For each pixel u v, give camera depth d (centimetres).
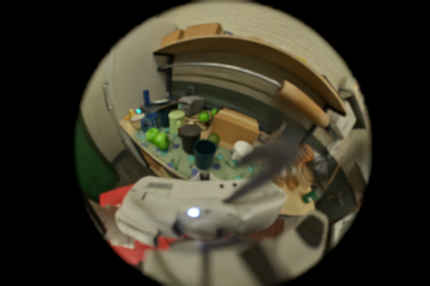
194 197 7.6
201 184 10.2
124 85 26.0
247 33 23.2
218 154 40.7
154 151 31.6
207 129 53.7
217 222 5.3
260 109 65.2
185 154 35.7
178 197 7.2
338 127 26.5
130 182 72.4
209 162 28.6
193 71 58.5
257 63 41.0
